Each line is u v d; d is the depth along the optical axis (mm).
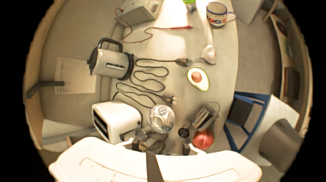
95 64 272
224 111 280
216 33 278
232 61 263
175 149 255
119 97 510
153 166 51
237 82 939
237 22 827
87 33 292
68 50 221
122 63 389
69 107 283
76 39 243
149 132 366
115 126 277
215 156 73
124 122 318
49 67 131
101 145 63
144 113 427
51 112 155
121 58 383
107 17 358
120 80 469
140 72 432
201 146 245
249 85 858
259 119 230
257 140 204
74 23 180
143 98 426
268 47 628
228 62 270
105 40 308
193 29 317
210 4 199
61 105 229
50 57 122
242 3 466
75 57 278
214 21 233
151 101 407
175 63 356
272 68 639
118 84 512
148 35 412
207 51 257
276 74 603
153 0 301
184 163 65
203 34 302
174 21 351
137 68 440
